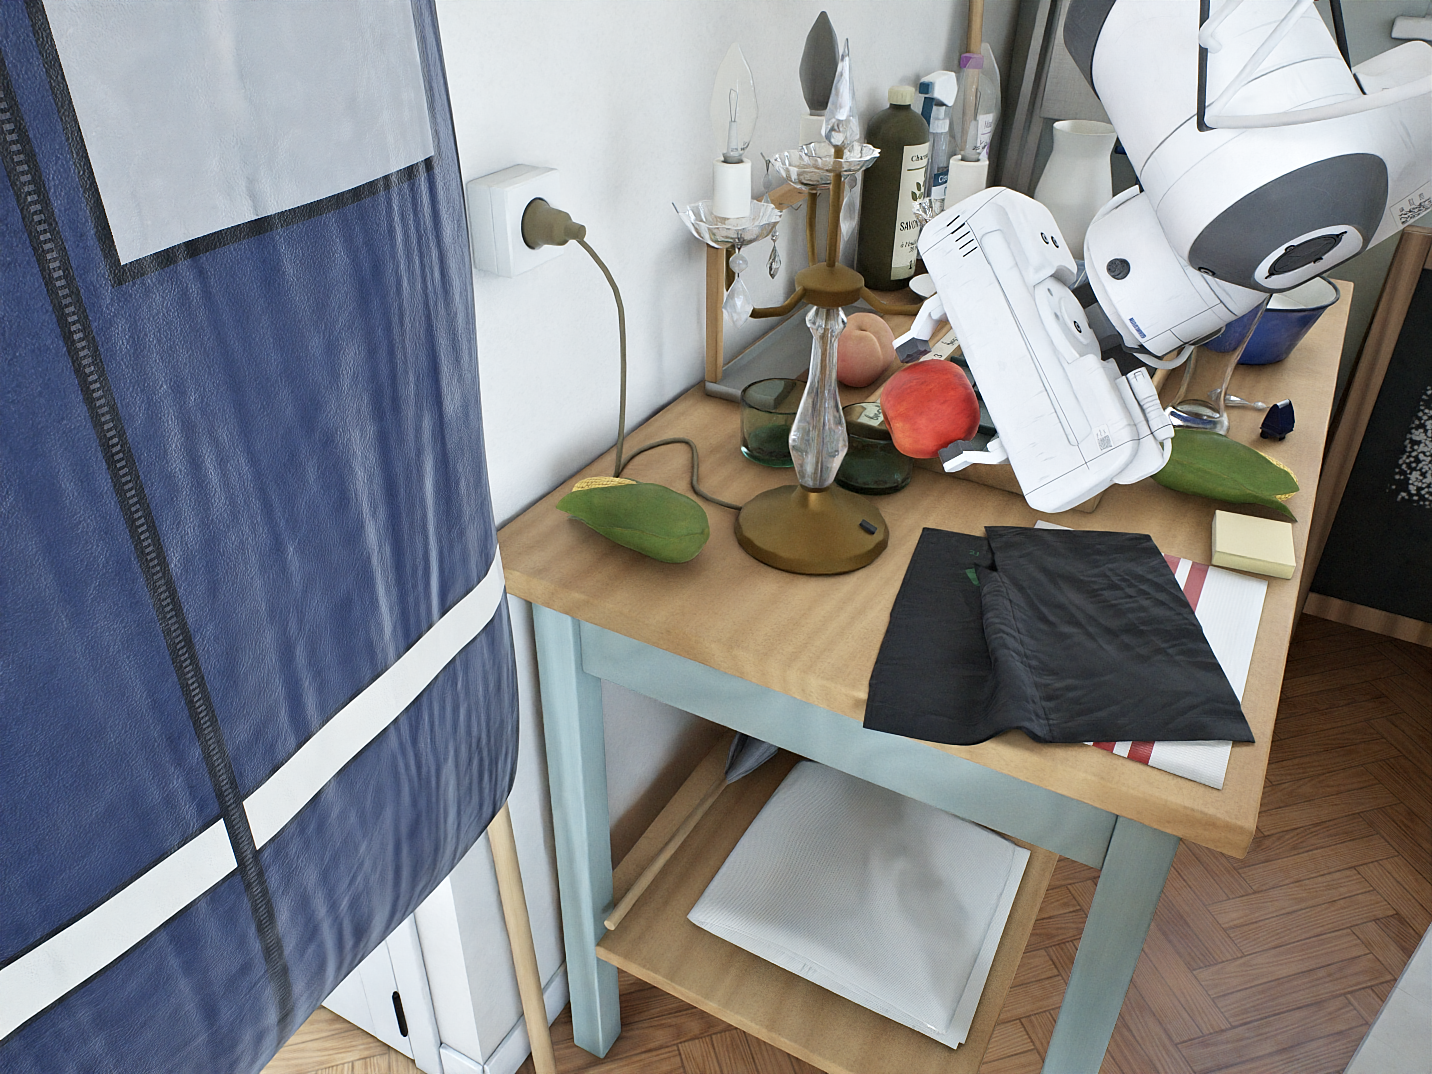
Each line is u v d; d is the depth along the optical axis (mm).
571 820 1151
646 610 902
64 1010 571
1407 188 522
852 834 1348
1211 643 875
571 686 1043
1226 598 927
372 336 630
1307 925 1559
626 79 1003
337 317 601
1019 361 668
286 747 649
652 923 1280
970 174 777
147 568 527
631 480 970
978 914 1276
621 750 1388
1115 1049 1395
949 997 1189
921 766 892
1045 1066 976
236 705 602
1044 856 1373
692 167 1149
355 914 774
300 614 636
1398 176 508
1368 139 471
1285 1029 1422
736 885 1300
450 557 764
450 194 676
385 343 642
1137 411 639
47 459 468
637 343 1149
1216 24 456
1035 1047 1395
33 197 436
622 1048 1385
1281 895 1602
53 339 457
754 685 940
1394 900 1598
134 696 541
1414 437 1765
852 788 1418
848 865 1308
